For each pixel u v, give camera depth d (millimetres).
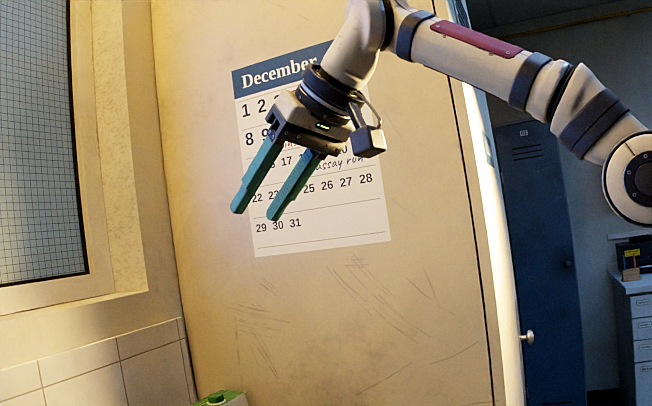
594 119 339
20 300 695
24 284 708
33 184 772
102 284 852
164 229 905
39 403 597
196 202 893
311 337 798
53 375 627
